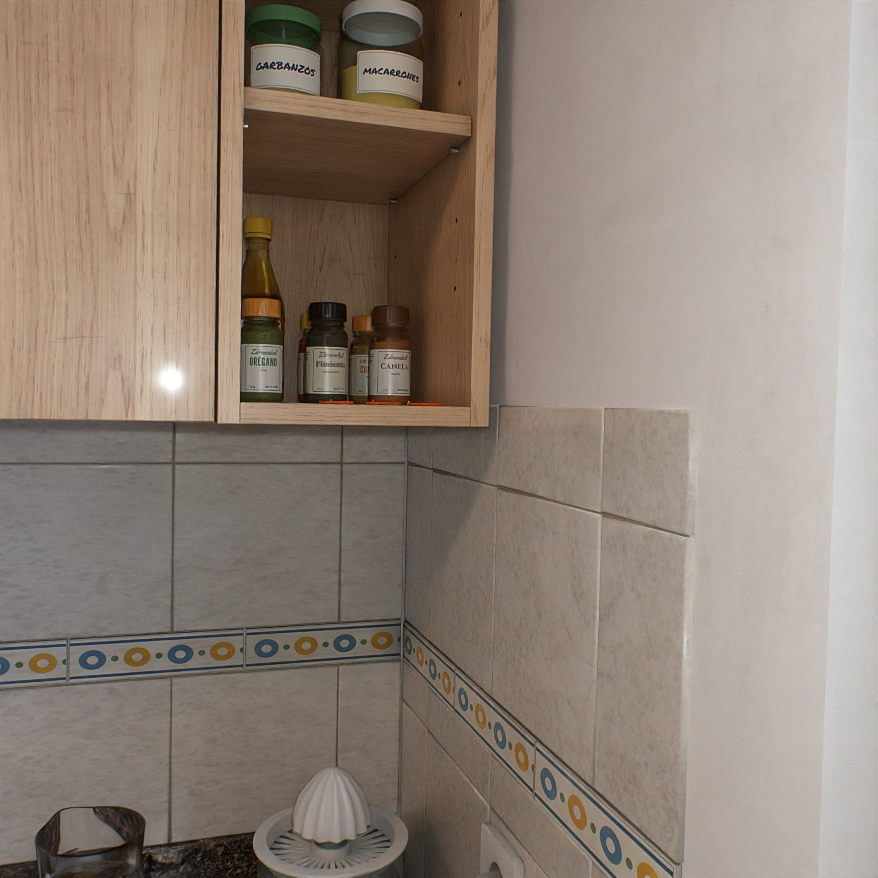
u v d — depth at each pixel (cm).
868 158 40.9
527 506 73.7
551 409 69.4
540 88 73.2
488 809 81.9
